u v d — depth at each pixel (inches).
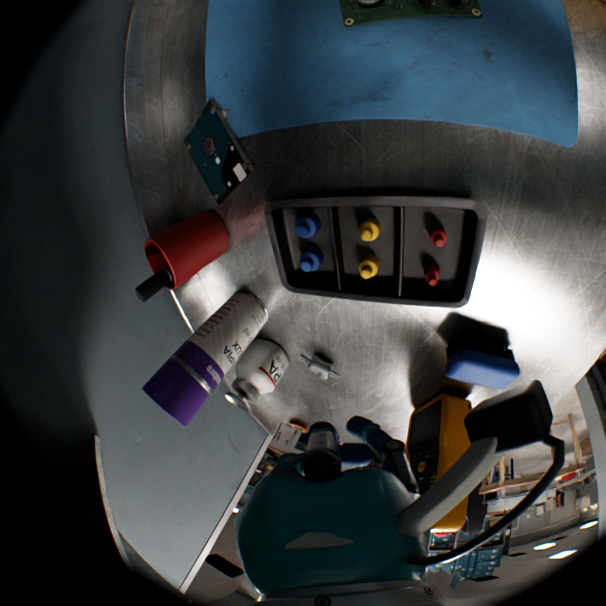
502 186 5.71
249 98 6.46
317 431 4.00
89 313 5.77
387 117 5.78
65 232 4.43
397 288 8.32
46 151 2.52
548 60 3.01
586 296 5.97
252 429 19.04
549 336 7.43
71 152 3.85
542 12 2.01
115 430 5.54
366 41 4.64
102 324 6.46
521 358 8.48
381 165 6.65
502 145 5.13
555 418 58.66
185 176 9.16
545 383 8.79
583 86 2.86
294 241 8.84
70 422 2.98
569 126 3.81
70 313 4.70
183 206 10.18
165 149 8.66
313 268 8.53
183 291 11.39
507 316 7.72
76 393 4.03
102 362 6.09
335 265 8.82
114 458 4.57
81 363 4.83
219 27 4.91
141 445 6.85
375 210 7.28
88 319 5.68
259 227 9.24
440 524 4.49
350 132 6.39
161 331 10.26
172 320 11.14
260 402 19.74
